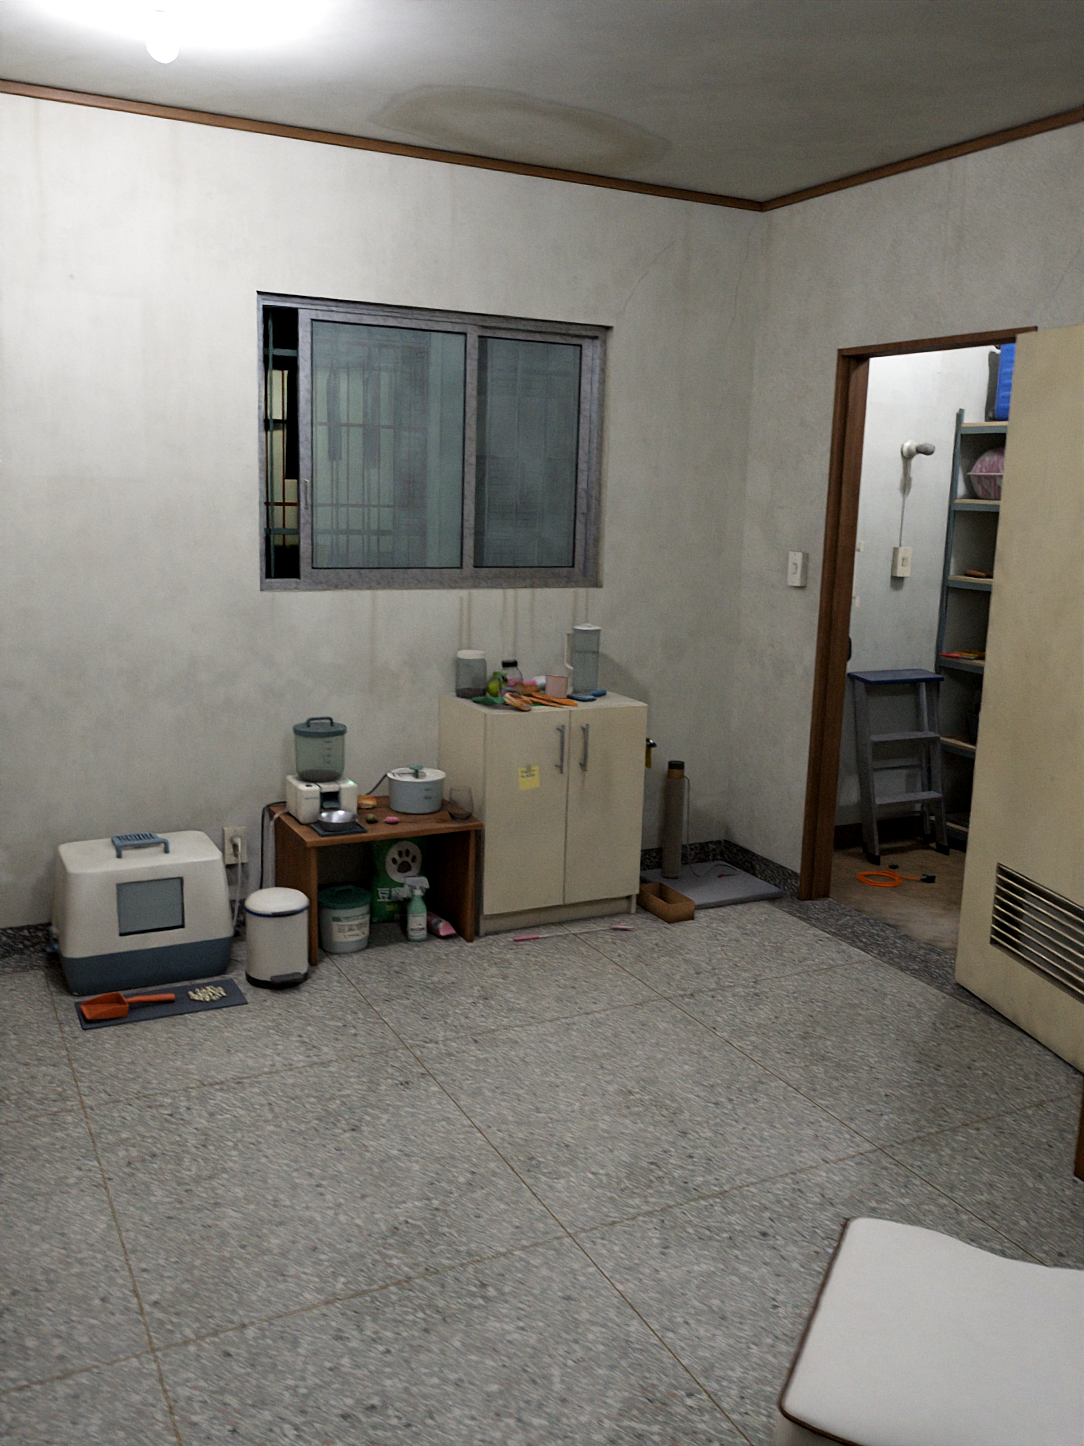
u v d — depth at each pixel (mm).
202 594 4036
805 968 4089
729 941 4309
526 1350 2251
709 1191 2778
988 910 3801
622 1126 3046
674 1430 2072
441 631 4442
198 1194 2701
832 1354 1731
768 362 4761
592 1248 2557
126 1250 2500
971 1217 2711
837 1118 3120
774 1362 2241
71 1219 2597
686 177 4378
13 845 3907
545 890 4337
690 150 4023
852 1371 1694
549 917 4417
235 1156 2856
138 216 3751
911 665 5497
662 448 4723
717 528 4902
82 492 3816
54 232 3655
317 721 4291
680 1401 2138
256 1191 2720
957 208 3882
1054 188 3557
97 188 3687
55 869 3979
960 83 3279
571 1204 2710
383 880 4325
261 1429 2045
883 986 3962
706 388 4765
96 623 3903
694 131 3806
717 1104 3170
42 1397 2099
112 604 3915
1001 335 3747
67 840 3980
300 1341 2255
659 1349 2265
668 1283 2453
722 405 4811
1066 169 3518
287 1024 3547
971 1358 1713
